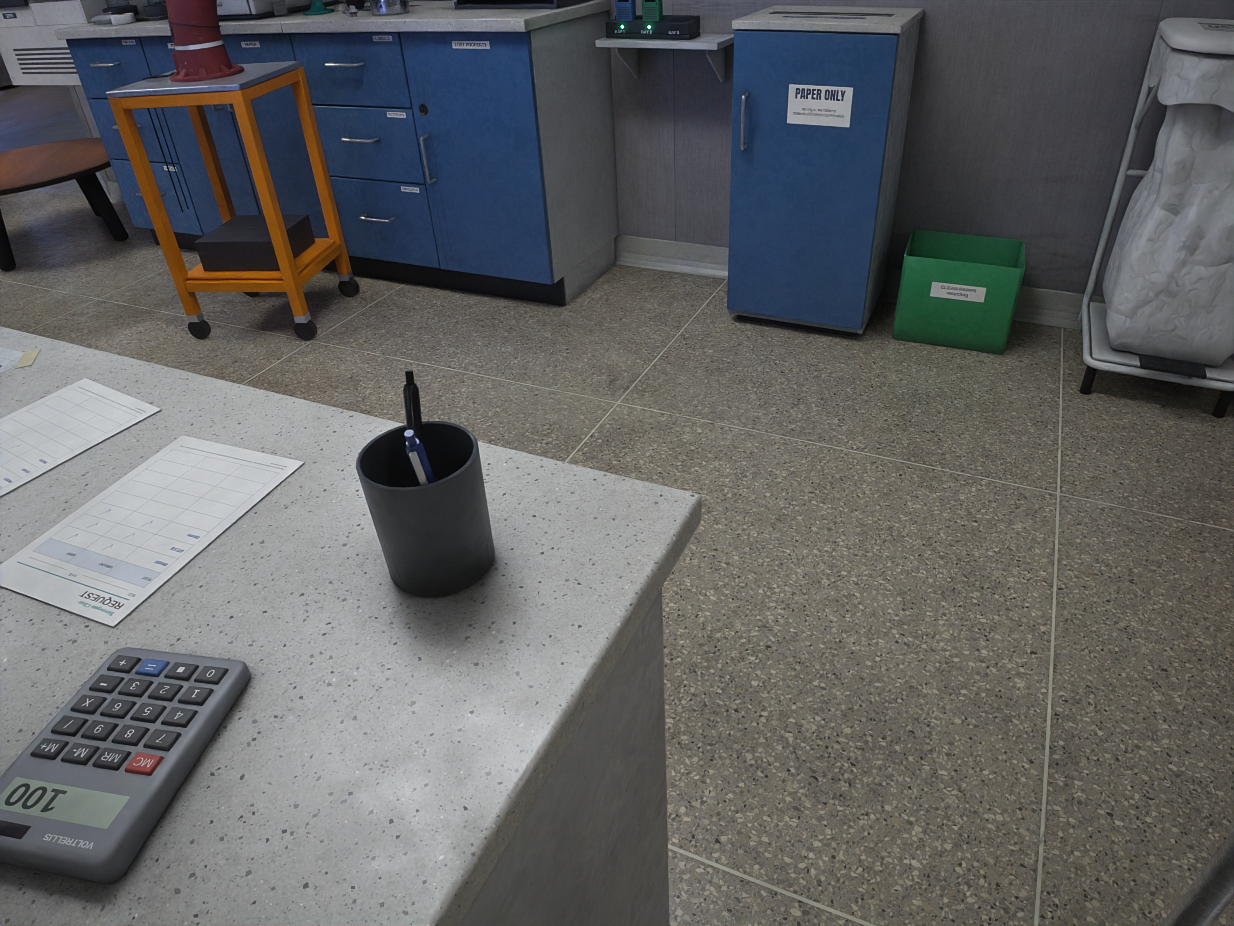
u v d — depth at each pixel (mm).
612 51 2648
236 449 728
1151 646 1427
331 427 755
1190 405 2083
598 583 569
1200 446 1929
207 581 585
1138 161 2187
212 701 477
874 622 1509
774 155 2221
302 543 617
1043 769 1237
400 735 469
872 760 1268
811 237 2305
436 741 465
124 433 763
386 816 427
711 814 1205
